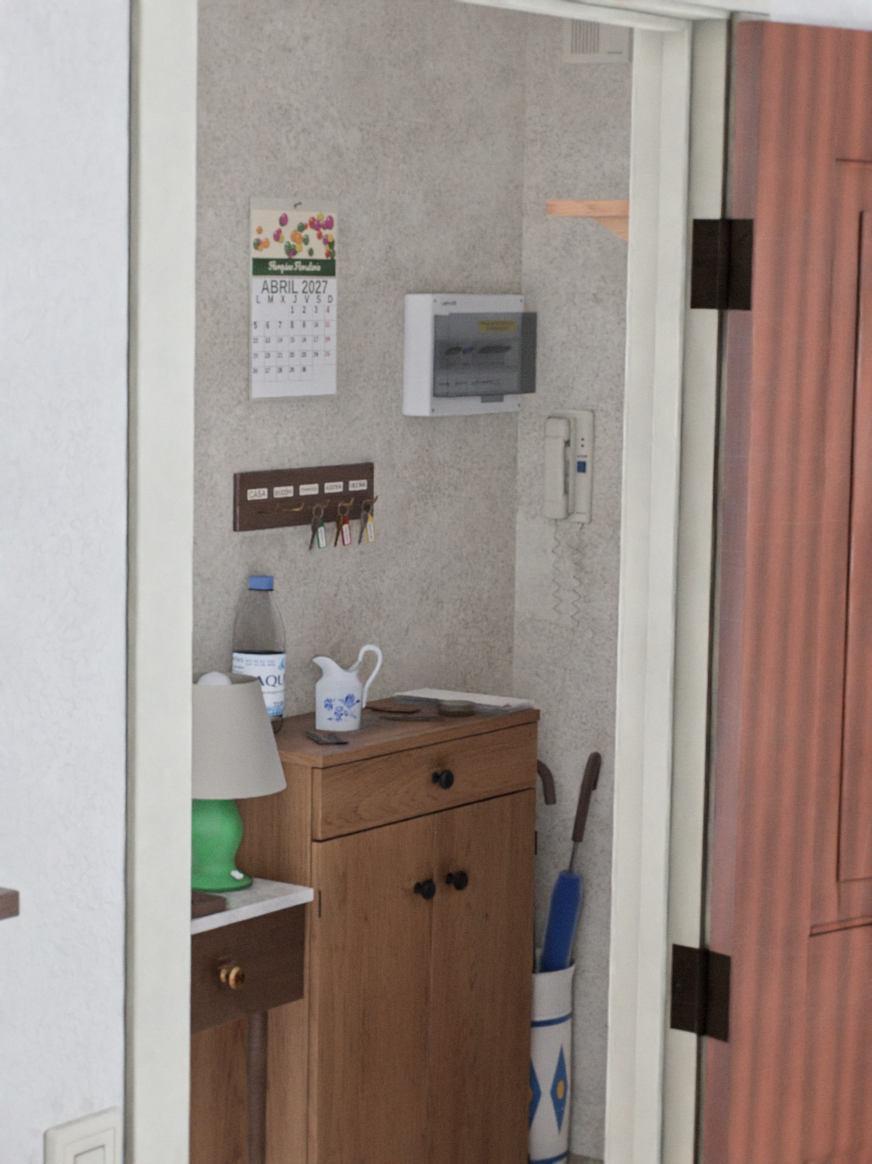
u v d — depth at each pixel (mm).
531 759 4965
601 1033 5374
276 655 4625
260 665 4615
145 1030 2144
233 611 4718
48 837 2055
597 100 5204
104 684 2091
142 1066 2144
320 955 4507
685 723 2843
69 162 2015
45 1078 2074
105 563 2081
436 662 5213
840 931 2921
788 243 2768
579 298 5264
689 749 2843
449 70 5092
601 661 5303
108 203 2052
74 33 2008
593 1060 5390
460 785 4791
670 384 2808
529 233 5318
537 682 5393
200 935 4209
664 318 2805
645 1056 2892
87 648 2073
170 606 2127
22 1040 2050
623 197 5189
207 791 4304
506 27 5228
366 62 4891
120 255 2067
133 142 2061
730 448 2782
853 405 2867
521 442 5368
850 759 2910
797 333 2789
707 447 2801
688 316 2801
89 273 2041
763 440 2774
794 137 2758
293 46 4725
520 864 4964
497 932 4921
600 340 5244
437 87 5067
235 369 4671
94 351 2052
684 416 2814
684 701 2842
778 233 2758
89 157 2031
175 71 2081
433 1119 4807
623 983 2914
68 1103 2097
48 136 1995
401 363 5047
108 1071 2131
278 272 4734
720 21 2752
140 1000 2136
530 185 5307
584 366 5270
